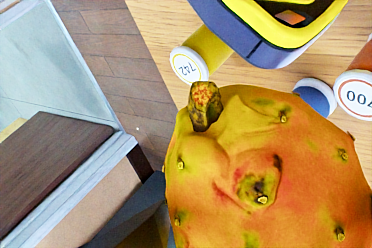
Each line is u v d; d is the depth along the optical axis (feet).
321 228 0.444
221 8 0.754
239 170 0.440
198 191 0.462
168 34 1.287
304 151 0.452
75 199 8.342
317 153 0.456
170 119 7.792
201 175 0.458
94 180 8.572
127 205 8.895
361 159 1.135
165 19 1.253
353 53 0.952
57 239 8.230
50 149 9.589
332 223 0.444
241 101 0.467
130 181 9.210
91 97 9.126
